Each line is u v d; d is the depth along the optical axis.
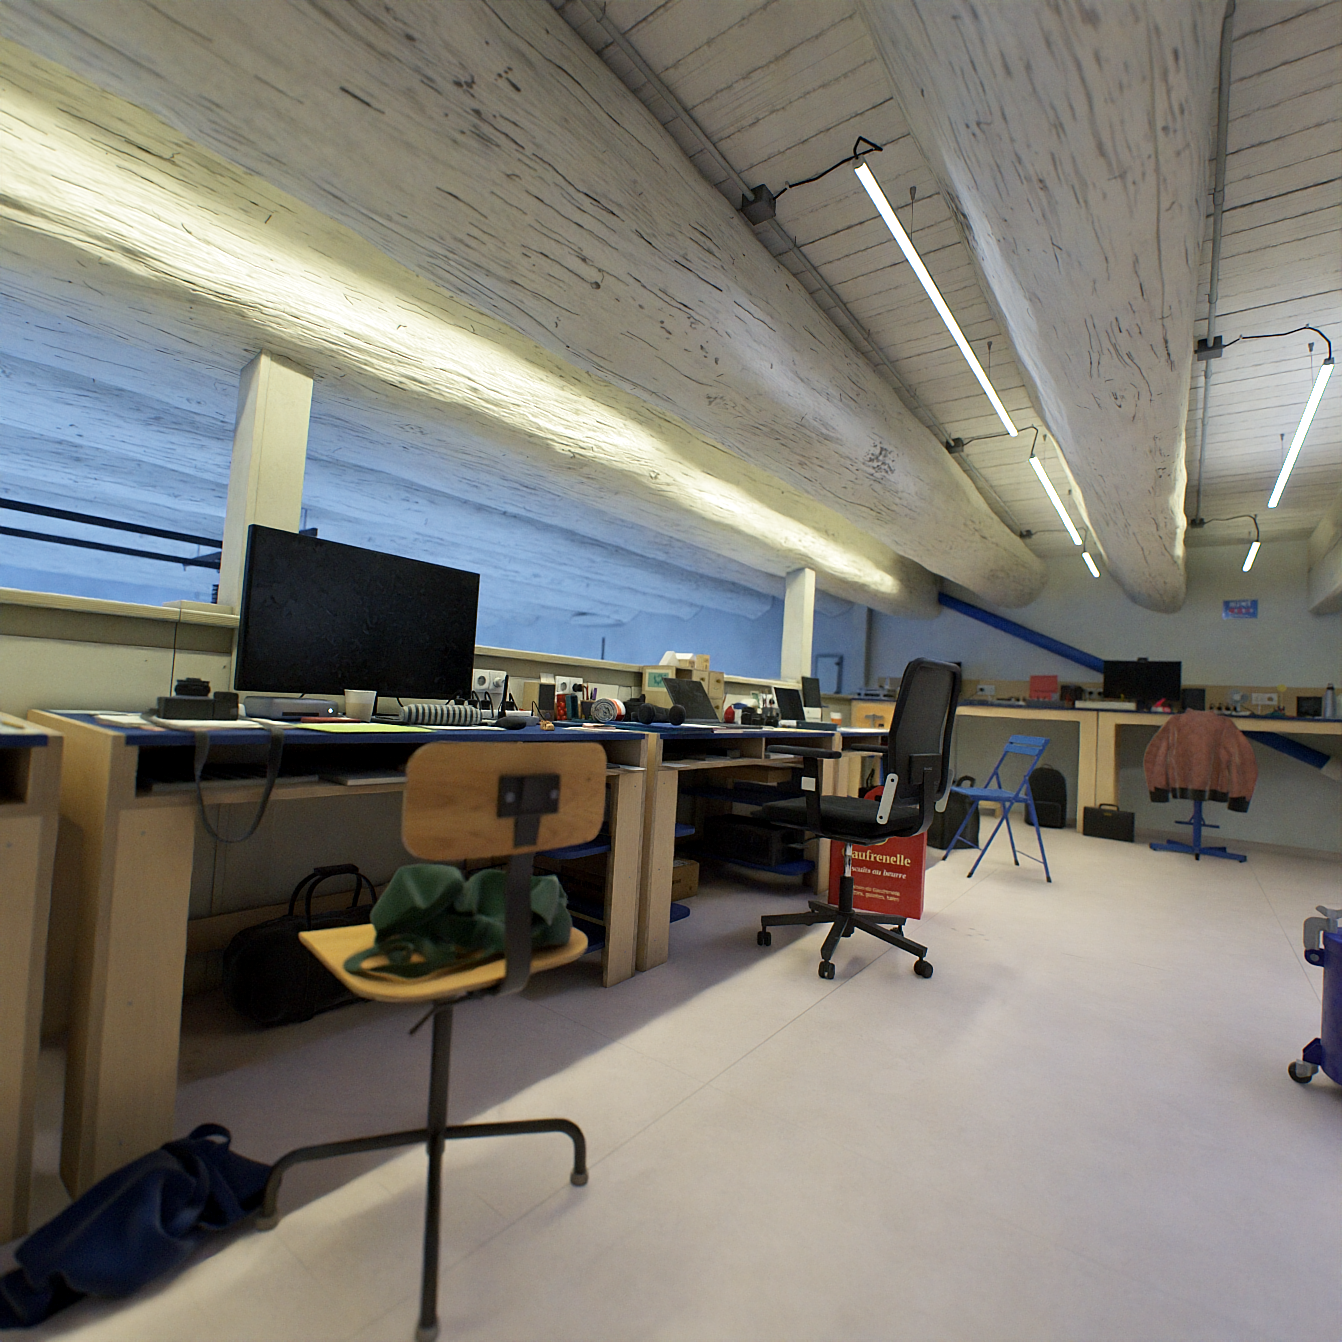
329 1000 1.694
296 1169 1.162
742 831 3.200
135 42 1.032
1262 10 1.400
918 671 2.171
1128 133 1.123
